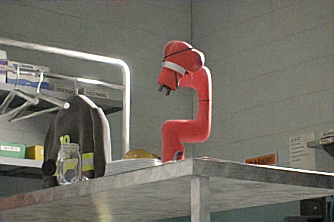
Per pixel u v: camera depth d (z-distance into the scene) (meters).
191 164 2.481
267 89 6.304
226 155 6.549
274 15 6.339
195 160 2.489
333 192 2.960
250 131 6.386
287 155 6.080
